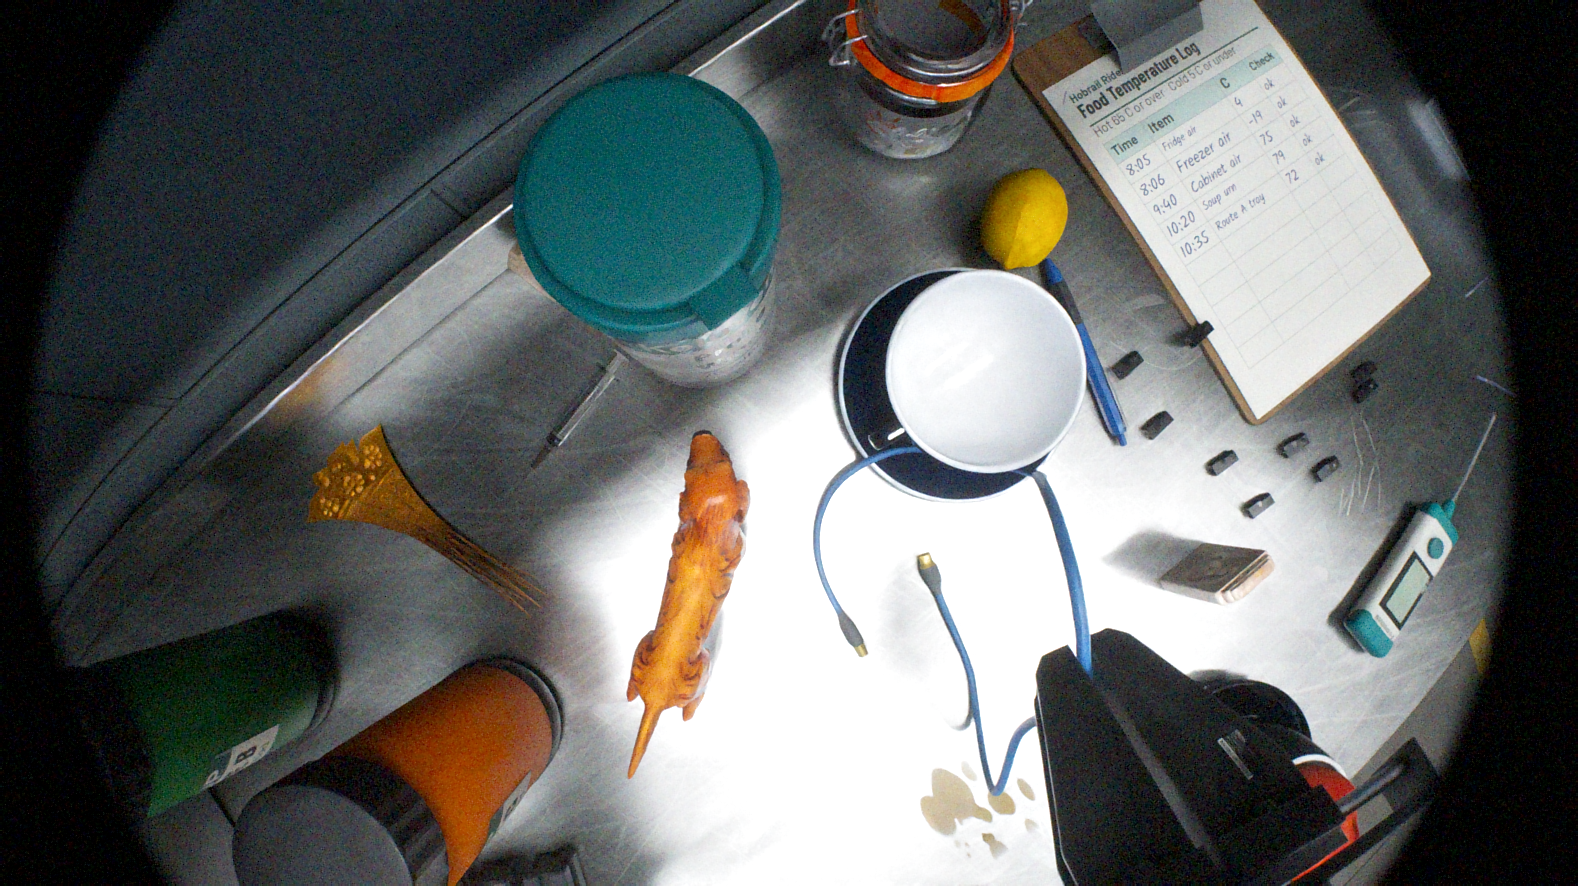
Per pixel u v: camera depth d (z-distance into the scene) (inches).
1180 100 17.35
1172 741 7.15
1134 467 17.20
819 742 16.98
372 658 17.09
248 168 9.88
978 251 17.42
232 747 13.07
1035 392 15.83
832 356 17.33
